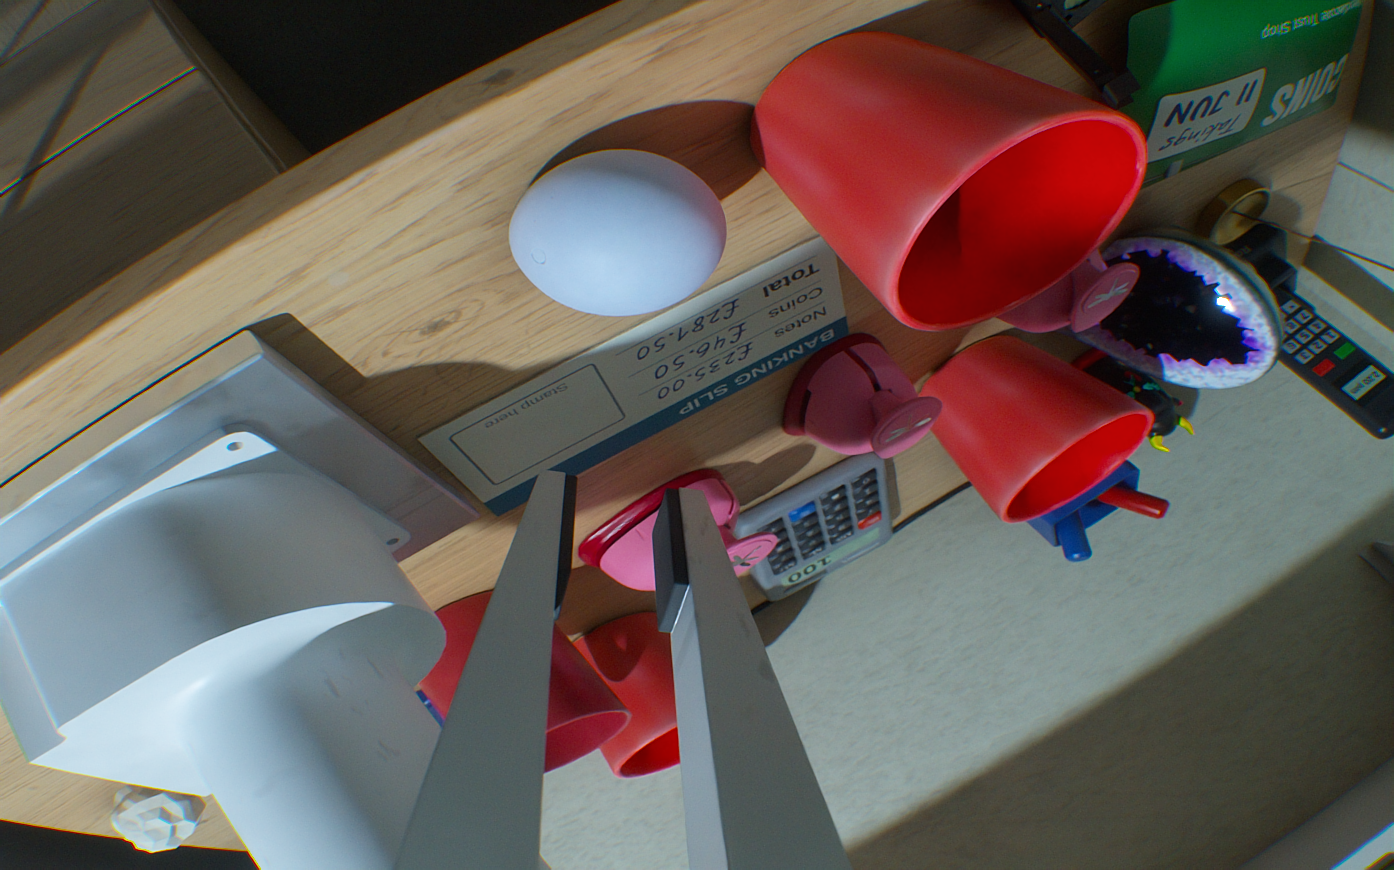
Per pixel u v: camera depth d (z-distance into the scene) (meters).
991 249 0.407
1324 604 0.761
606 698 0.563
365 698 0.343
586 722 0.610
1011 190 0.404
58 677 0.324
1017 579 0.823
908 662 0.811
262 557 0.346
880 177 0.330
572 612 0.671
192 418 0.343
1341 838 0.533
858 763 0.783
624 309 0.355
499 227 0.368
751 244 0.449
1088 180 0.381
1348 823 0.564
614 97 0.342
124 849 0.674
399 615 0.370
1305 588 0.770
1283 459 0.820
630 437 0.528
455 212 0.351
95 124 0.422
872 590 0.843
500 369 0.435
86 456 0.333
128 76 0.435
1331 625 0.753
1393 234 0.728
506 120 0.328
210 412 0.345
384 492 0.436
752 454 0.613
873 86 0.340
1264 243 0.702
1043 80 0.448
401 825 0.310
